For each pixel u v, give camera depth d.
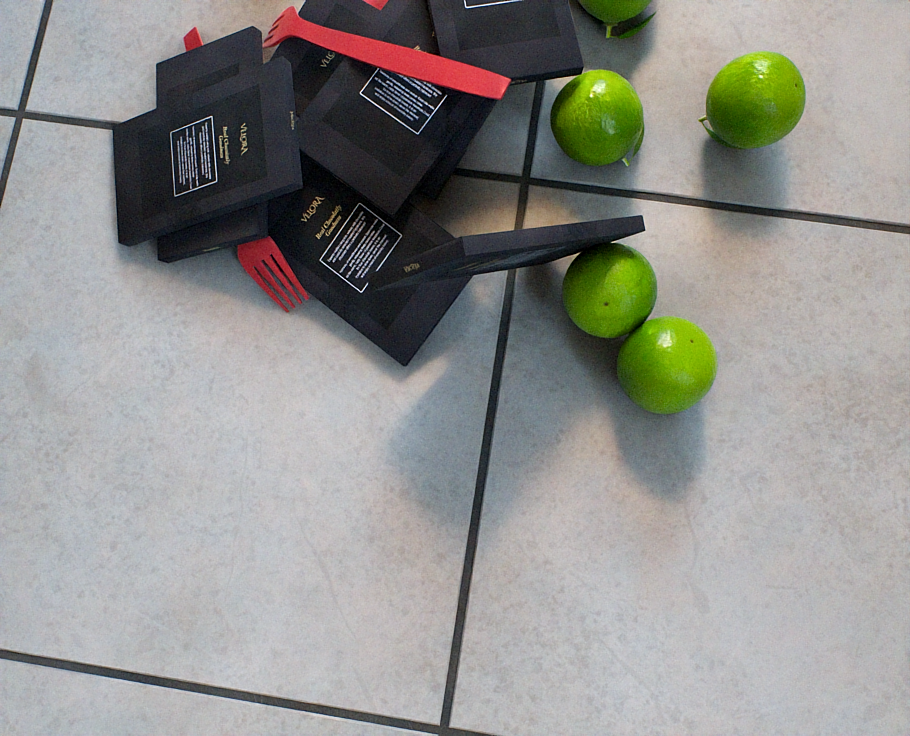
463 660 0.492
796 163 0.535
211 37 0.566
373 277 0.442
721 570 0.495
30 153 0.557
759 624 0.489
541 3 0.494
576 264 0.479
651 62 0.550
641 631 0.491
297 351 0.527
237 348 0.529
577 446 0.511
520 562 0.500
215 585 0.505
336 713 0.492
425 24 0.502
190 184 0.514
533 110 0.550
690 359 0.456
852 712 0.479
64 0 0.575
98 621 0.504
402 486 0.511
